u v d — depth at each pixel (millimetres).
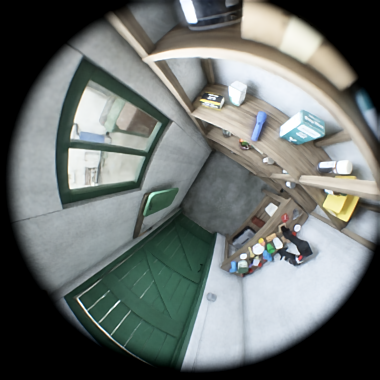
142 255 750
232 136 783
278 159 369
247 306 436
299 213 637
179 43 82
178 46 85
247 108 381
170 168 769
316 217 480
